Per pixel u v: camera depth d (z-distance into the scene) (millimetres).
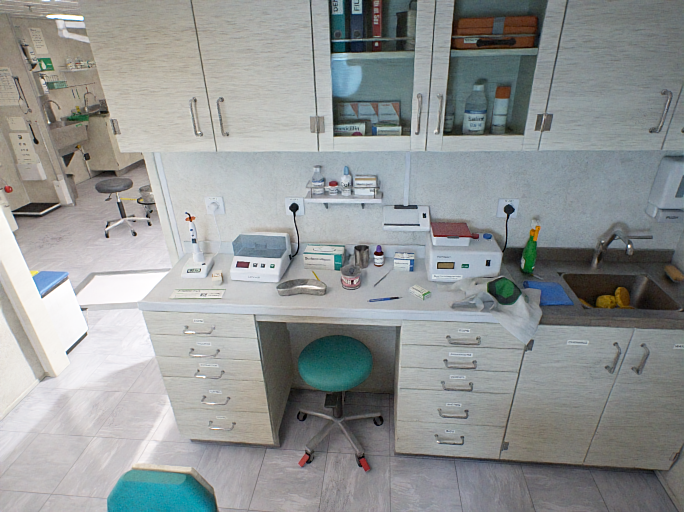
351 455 1966
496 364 1564
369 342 2153
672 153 1577
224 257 1920
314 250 1793
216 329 1612
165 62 1302
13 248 2178
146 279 3502
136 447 2036
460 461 1923
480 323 1483
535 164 1645
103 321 2987
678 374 1507
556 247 1792
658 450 1697
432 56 1229
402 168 1703
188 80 1321
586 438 1704
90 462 1969
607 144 1294
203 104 1353
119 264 3770
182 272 1756
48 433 2125
